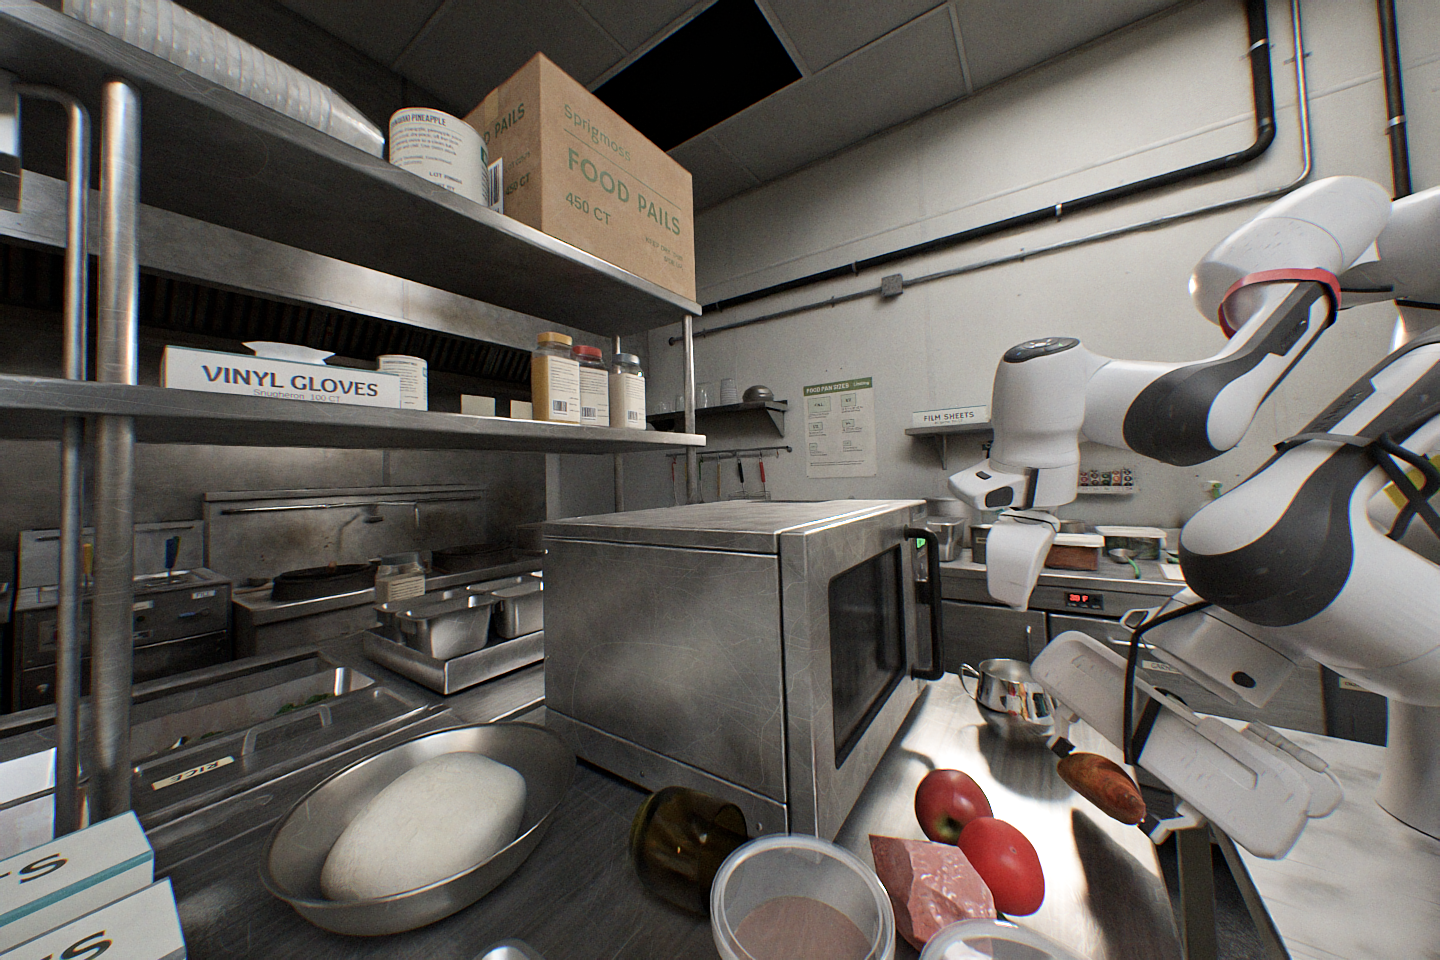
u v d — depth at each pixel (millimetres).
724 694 479
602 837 491
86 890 349
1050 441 520
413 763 536
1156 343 2043
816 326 2934
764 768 452
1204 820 410
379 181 660
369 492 3013
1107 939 369
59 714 451
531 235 844
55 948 308
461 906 376
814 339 2940
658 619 531
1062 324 2231
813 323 2946
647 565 542
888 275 2690
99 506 461
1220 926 1311
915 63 2262
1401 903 451
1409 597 309
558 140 907
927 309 2567
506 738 567
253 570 2591
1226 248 552
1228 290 528
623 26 2031
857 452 2774
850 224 2820
